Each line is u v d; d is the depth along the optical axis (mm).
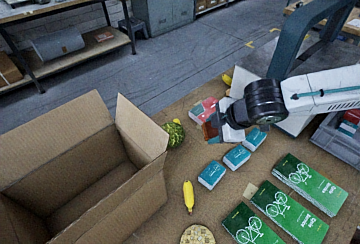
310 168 737
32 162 528
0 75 2088
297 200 690
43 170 553
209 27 3581
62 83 2544
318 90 373
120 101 594
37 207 605
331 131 753
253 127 907
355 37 1669
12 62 2249
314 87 376
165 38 3319
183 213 664
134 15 3376
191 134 882
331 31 966
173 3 3250
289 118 811
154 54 2990
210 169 730
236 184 730
